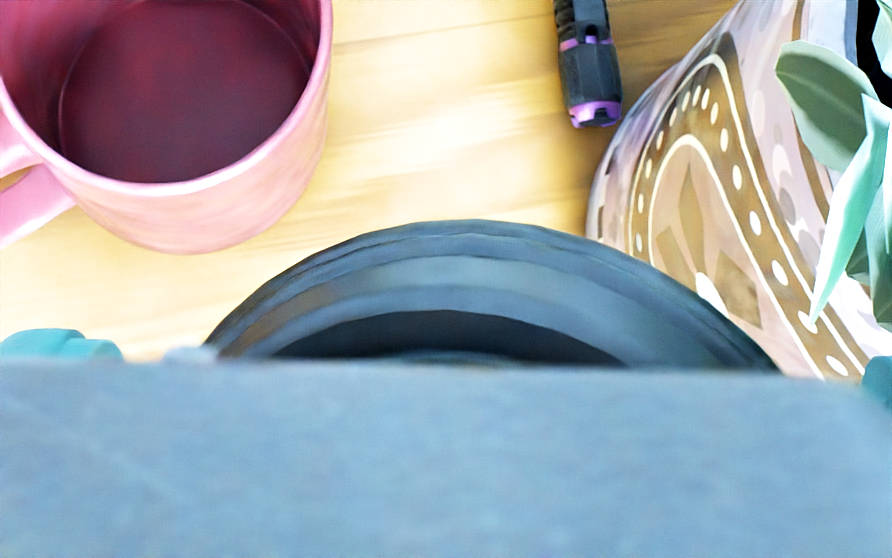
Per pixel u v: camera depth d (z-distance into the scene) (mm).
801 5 250
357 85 434
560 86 433
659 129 349
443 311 117
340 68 436
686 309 123
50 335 137
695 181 307
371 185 425
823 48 202
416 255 128
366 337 118
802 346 278
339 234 421
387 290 120
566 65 422
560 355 115
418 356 117
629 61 435
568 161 426
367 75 435
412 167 427
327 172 427
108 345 139
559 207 422
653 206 343
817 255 250
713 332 122
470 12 440
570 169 425
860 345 253
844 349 261
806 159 244
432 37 438
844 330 256
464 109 431
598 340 115
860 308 244
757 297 286
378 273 125
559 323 115
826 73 206
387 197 424
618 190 384
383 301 119
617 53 435
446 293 118
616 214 383
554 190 424
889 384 123
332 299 122
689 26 437
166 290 418
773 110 258
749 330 299
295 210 424
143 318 415
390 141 429
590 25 421
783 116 253
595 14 418
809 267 256
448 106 432
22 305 417
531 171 425
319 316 120
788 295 271
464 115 431
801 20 248
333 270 130
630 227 366
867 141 184
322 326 120
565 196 423
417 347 117
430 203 423
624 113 430
